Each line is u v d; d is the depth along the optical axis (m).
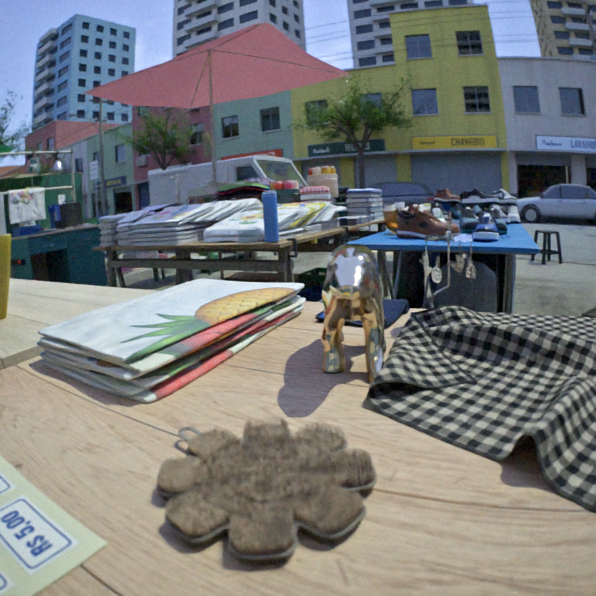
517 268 4.852
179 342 0.410
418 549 0.175
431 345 0.448
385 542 0.184
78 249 3.642
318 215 2.557
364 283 0.347
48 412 0.328
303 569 0.170
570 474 0.203
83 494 0.220
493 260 2.726
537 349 0.375
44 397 0.358
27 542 0.163
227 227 2.227
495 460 0.240
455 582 0.148
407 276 3.233
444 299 2.686
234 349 0.475
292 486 0.217
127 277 5.808
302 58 3.226
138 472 0.251
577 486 0.191
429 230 1.639
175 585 0.156
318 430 0.288
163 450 0.281
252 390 0.381
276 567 0.172
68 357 0.411
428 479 0.233
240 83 3.956
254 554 0.172
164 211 2.657
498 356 0.396
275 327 0.567
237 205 2.641
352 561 0.173
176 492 0.220
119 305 0.550
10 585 0.127
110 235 2.581
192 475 0.230
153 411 0.341
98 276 3.884
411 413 0.316
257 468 0.236
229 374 0.420
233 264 2.199
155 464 0.262
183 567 0.169
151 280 5.422
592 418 0.255
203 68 3.614
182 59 3.302
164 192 9.434
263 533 0.185
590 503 0.172
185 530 0.182
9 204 3.337
